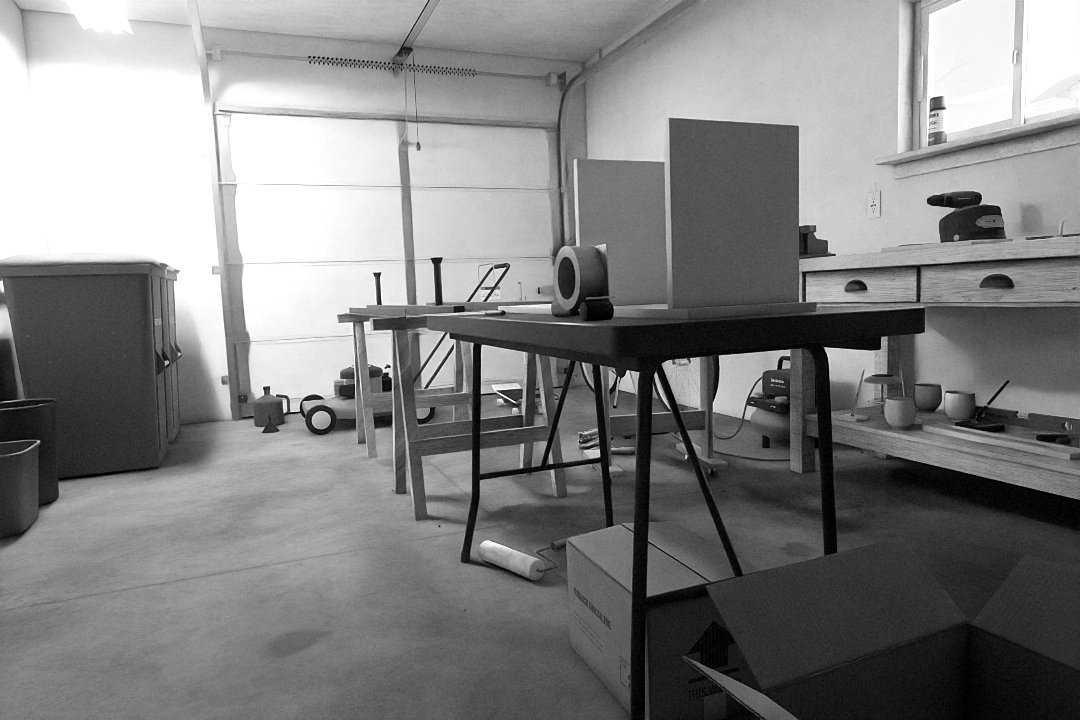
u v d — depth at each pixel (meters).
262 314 4.872
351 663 1.542
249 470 3.368
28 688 1.494
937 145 2.752
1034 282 2.000
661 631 1.227
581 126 5.702
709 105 4.214
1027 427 2.481
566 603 1.795
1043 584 1.054
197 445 4.024
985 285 2.107
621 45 4.608
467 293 5.413
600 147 5.524
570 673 1.466
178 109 4.615
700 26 4.235
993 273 2.108
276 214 4.851
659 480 2.901
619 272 1.477
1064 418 2.367
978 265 2.150
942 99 2.800
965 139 2.644
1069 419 2.352
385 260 5.167
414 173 5.184
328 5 4.385
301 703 1.396
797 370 2.889
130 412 3.388
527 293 5.600
